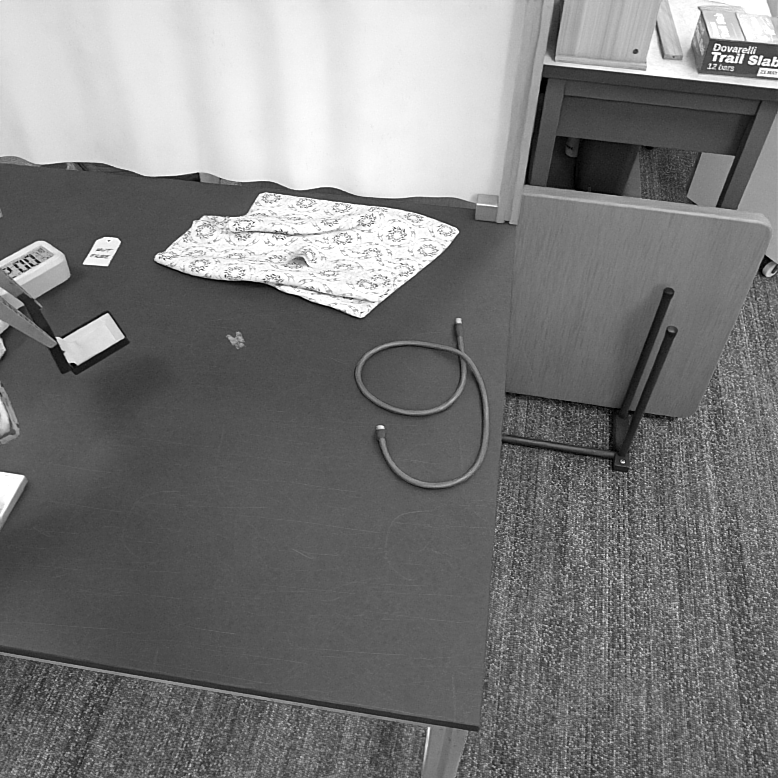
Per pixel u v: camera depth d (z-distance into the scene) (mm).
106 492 1002
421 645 867
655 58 1643
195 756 1483
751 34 1555
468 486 1015
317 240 1349
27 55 1371
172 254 1322
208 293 1270
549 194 1673
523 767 1476
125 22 1283
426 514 985
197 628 877
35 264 1250
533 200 1683
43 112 1454
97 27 1299
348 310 1231
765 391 2149
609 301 1825
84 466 1029
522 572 1760
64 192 1465
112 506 987
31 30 1337
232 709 1544
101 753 1484
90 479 1015
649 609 1701
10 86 1409
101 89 1393
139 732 1511
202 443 1058
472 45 1238
